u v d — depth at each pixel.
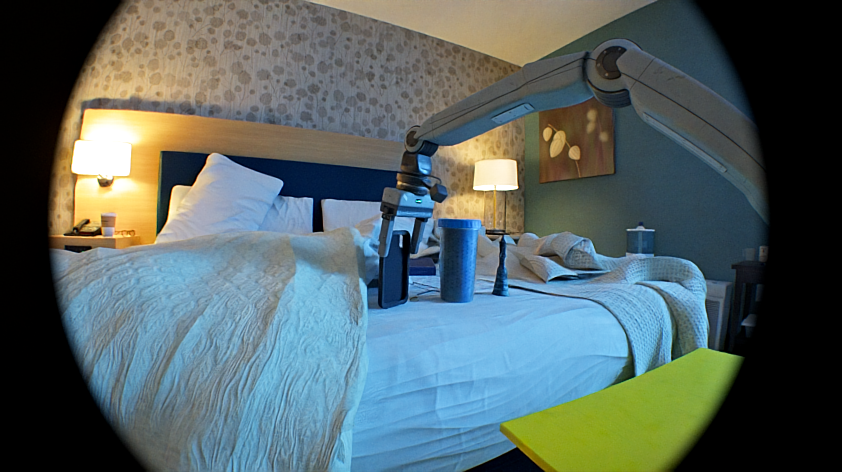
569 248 1.042
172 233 1.662
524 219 3.460
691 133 0.305
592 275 1.012
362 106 2.643
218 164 2.011
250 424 0.293
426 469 0.429
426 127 0.561
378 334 0.463
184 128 2.021
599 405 0.397
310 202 2.305
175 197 1.901
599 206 2.666
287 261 0.583
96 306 0.332
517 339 0.530
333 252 0.710
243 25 2.216
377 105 2.703
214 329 0.351
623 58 0.349
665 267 0.874
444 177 3.005
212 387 0.301
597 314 0.647
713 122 0.288
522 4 2.414
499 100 0.468
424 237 1.792
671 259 0.866
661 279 0.885
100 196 1.787
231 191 1.917
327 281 0.582
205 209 1.787
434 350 0.462
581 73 0.387
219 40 2.145
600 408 0.389
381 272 0.623
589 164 2.717
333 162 2.486
